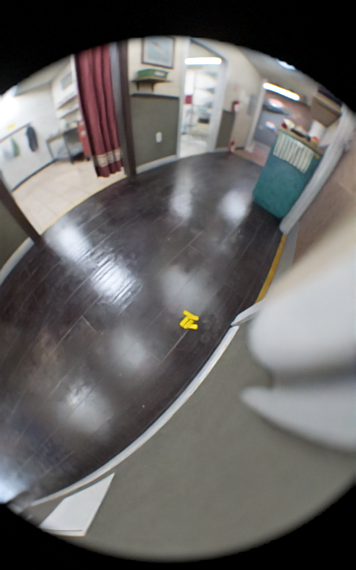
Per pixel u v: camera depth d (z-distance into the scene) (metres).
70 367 0.610
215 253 0.876
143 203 1.048
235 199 1.145
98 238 0.902
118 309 0.731
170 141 1.172
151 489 0.143
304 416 0.053
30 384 0.539
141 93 0.415
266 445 0.104
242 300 0.769
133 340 0.679
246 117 1.312
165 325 0.710
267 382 0.215
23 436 0.373
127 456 0.398
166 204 1.046
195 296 0.768
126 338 0.681
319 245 0.104
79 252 0.859
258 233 0.980
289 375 0.130
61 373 0.593
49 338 0.653
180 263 0.838
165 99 0.577
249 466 0.091
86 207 1.049
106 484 0.222
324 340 0.070
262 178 0.889
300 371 0.110
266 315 0.145
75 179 1.339
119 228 0.935
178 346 0.676
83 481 0.297
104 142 0.746
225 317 0.732
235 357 0.441
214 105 0.903
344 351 0.054
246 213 1.068
